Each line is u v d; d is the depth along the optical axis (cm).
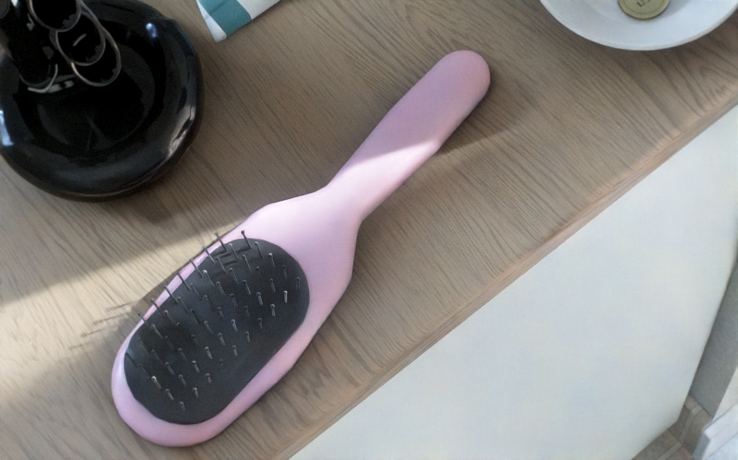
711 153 79.8
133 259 69.2
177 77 69.4
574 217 68.2
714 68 70.2
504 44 71.8
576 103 70.2
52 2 65.4
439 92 69.1
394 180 68.0
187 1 74.3
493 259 67.6
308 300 65.7
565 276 79.0
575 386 101.4
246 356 64.7
